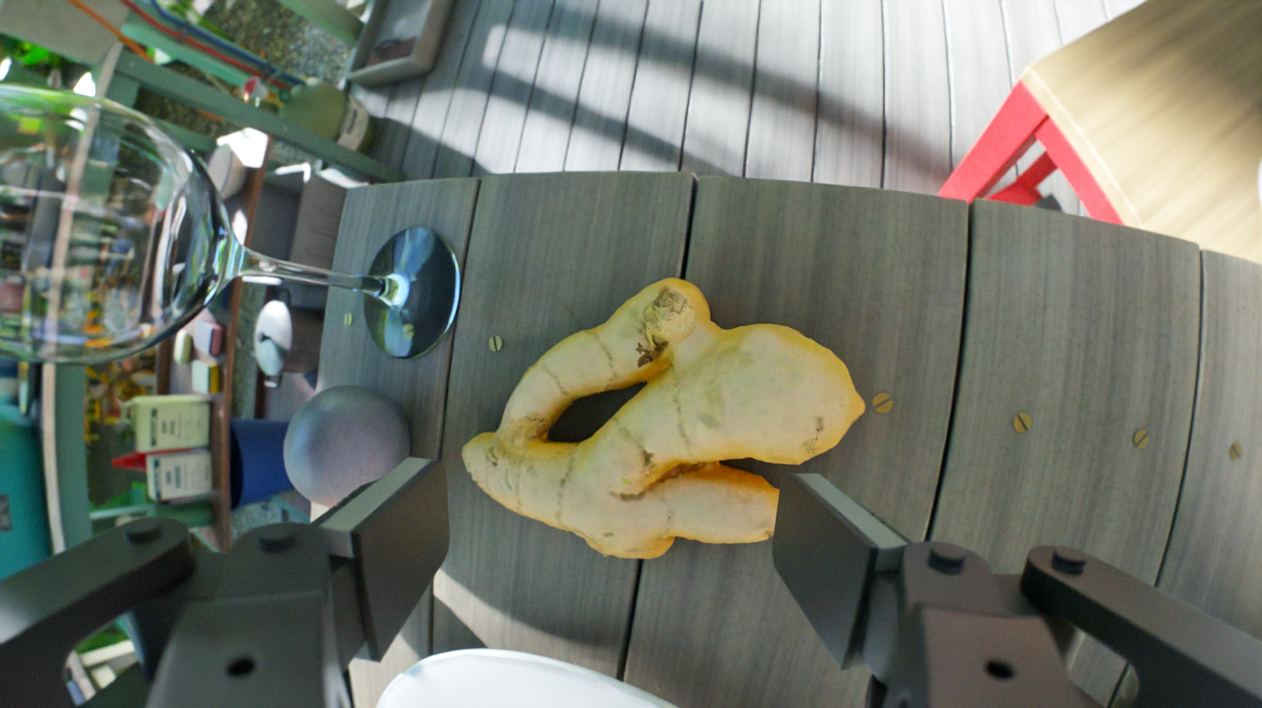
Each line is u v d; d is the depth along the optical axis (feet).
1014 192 2.234
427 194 0.772
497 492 0.586
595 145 3.605
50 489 1.576
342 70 5.708
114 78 1.669
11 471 1.441
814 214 0.573
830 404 0.441
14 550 1.395
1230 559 0.356
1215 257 0.389
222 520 2.826
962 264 0.513
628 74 3.549
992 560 0.482
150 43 2.631
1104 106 0.701
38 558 1.545
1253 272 0.364
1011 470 0.483
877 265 0.547
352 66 4.317
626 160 3.514
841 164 3.019
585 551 0.650
